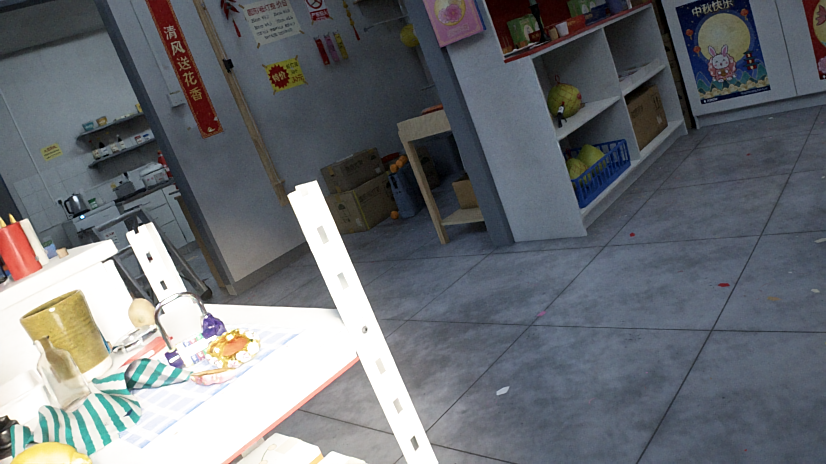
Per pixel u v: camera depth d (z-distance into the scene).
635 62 3.471
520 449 1.400
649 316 1.736
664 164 3.072
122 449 0.500
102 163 6.414
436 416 1.675
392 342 2.270
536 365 1.729
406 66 5.103
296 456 0.711
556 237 2.653
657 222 2.381
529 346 1.849
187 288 4.701
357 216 4.208
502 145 2.629
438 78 2.646
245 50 4.050
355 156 4.261
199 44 3.818
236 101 3.964
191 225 4.171
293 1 4.349
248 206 3.990
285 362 0.555
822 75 2.881
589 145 2.938
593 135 3.094
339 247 0.587
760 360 1.344
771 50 3.000
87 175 6.295
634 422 1.330
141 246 0.916
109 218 5.962
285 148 4.220
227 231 3.872
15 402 0.649
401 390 0.628
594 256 2.308
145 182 6.429
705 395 1.314
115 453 0.497
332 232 0.582
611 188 2.736
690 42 3.268
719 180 2.548
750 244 1.894
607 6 3.191
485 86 2.550
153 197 6.252
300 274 3.769
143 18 3.568
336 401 1.984
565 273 2.264
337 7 4.631
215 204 3.827
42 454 0.431
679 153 3.153
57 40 6.148
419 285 2.757
